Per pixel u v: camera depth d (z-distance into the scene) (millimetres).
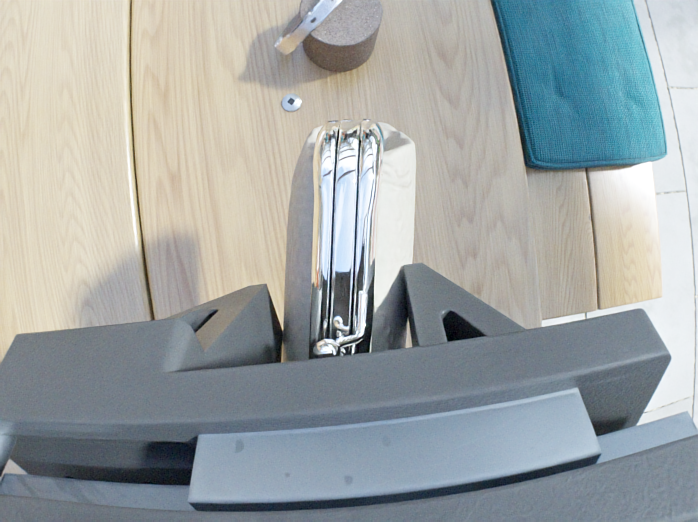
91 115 270
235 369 50
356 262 90
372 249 91
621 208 590
